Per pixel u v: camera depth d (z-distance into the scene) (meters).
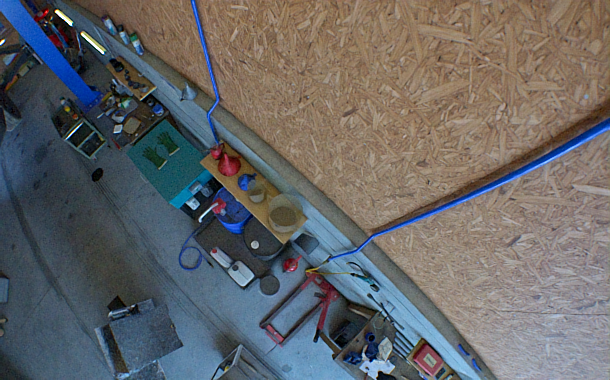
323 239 1.760
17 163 3.379
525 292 0.573
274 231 1.640
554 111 0.243
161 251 3.012
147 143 2.383
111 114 2.463
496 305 0.761
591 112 0.170
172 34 1.205
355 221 1.364
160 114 2.419
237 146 1.648
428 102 0.502
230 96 1.352
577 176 0.258
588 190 0.242
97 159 3.325
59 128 2.597
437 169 0.633
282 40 0.708
